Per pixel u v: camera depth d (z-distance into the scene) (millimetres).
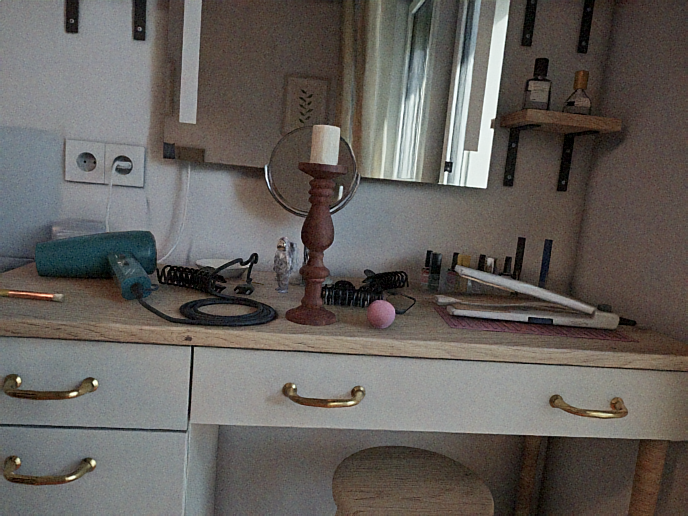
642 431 805
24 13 1037
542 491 1306
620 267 1072
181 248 1136
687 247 900
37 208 1093
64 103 1069
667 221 951
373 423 756
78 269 904
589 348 773
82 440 715
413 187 1170
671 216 942
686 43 936
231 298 839
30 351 690
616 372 785
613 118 1058
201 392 723
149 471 732
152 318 725
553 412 784
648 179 1008
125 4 1053
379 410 754
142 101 1084
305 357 731
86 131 1081
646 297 990
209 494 1098
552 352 756
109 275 927
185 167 1112
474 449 1281
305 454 1237
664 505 909
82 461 716
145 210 1117
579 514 1148
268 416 738
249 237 1148
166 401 719
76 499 726
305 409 742
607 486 1062
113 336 687
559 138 1188
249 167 1126
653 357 774
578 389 783
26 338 687
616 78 1131
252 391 730
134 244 923
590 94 1181
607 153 1143
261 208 1142
